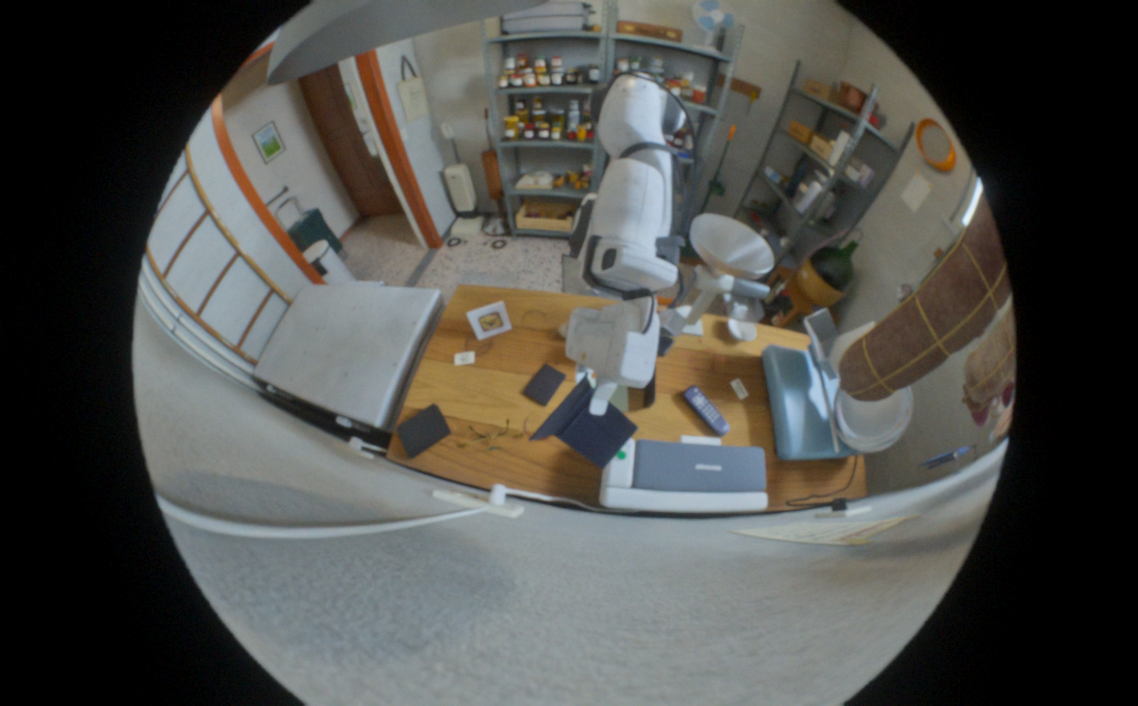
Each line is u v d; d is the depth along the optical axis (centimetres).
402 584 6.4
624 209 25.9
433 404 58.9
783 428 53.1
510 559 12.9
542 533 22.3
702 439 51.8
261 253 66.3
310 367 67.9
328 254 150.3
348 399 63.4
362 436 136.5
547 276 204.0
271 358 68.9
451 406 61.1
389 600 5.1
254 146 81.0
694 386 62.7
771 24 53.2
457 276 204.3
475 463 54.7
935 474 38.6
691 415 61.2
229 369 55.4
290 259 84.3
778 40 62.3
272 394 80.3
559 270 207.6
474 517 23.0
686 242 227.8
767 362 63.9
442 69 115.9
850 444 43.7
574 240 34.9
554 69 108.1
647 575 12.6
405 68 99.8
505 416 60.5
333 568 5.2
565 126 160.9
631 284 26.6
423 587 6.8
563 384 64.9
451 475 53.0
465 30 89.8
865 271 95.6
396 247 228.5
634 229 26.3
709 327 74.7
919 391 58.4
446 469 53.6
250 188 47.5
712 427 57.8
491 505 29.0
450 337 71.1
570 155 182.8
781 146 132.9
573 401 26.1
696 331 72.3
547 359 68.2
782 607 6.1
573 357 35.2
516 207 234.8
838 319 116.9
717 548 19.5
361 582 5.3
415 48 94.8
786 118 112.2
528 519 29.1
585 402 32.8
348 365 68.9
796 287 127.2
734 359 69.3
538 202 227.6
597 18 84.7
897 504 20.8
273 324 81.2
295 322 77.8
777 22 49.2
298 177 150.8
